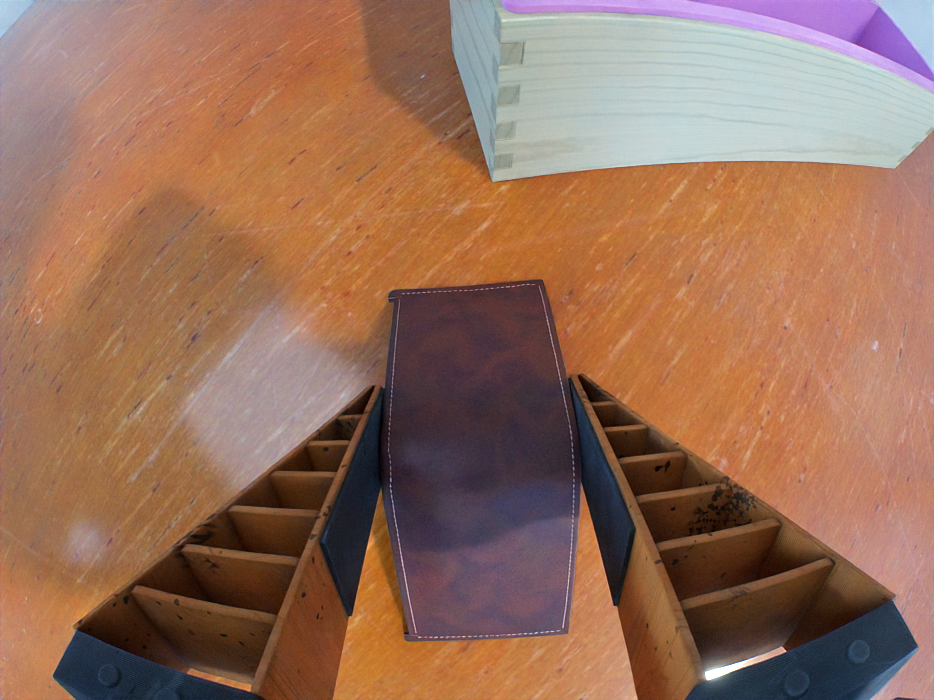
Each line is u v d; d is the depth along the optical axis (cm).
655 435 10.4
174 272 17.5
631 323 16.6
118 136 20.0
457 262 17.2
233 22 22.1
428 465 12.1
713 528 8.5
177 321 16.9
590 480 10.9
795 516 14.5
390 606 14.3
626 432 10.6
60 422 15.9
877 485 14.5
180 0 23.9
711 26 10.4
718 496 8.1
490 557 12.5
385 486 12.2
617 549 8.3
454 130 18.8
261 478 9.5
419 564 12.7
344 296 17.0
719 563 7.1
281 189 18.3
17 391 16.3
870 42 15.4
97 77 22.1
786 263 17.1
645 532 7.3
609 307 16.7
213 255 17.6
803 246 17.4
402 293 16.6
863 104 13.3
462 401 13.0
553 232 17.5
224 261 17.5
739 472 15.1
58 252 18.2
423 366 14.0
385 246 17.5
